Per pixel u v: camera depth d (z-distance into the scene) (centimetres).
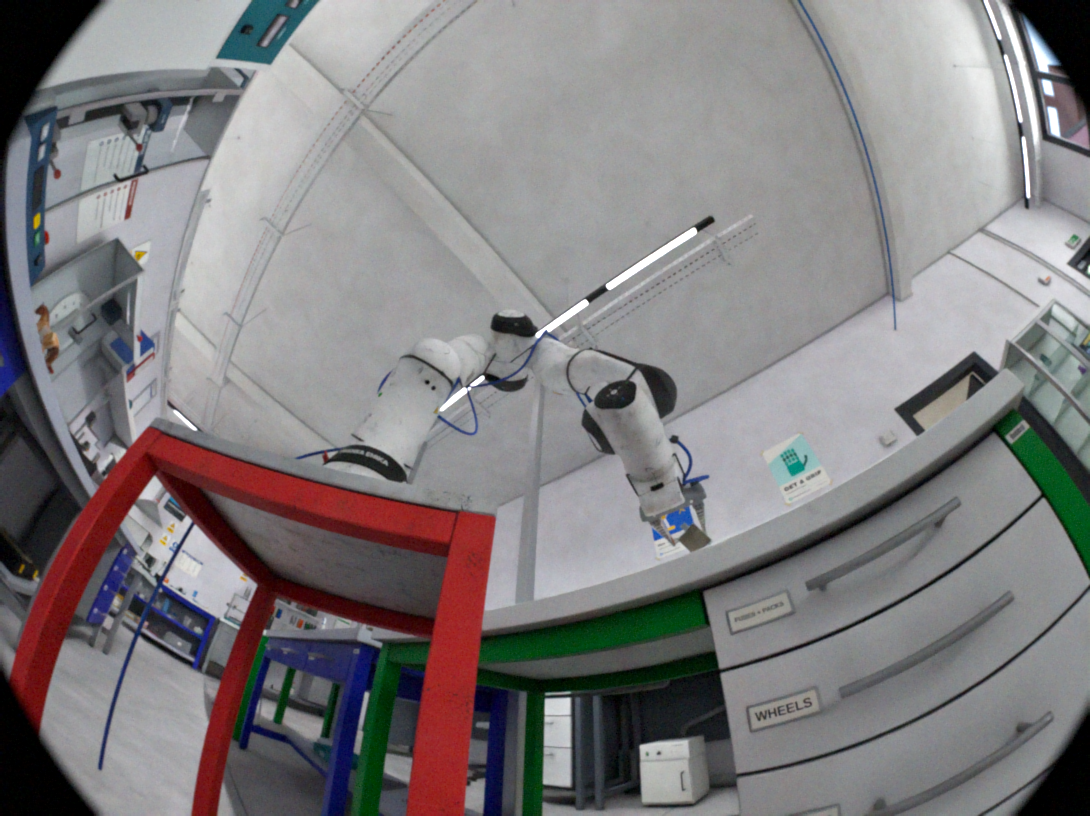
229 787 40.7
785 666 26.2
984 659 10.7
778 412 293.5
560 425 391.2
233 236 231.1
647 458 49.3
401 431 48.4
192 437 21.9
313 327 305.9
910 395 200.6
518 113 195.0
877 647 20.6
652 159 215.2
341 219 238.8
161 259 97.2
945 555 20.2
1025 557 11.9
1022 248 128.1
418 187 210.9
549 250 265.7
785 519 34.8
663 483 48.9
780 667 26.5
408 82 172.5
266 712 206.5
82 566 9.3
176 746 41.9
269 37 27.4
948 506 20.2
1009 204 142.7
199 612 264.0
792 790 16.0
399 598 41.0
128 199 52.5
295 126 178.7
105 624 109.0
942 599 18.0
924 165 165.8
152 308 112.1
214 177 187.7
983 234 177.8
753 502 259.0
